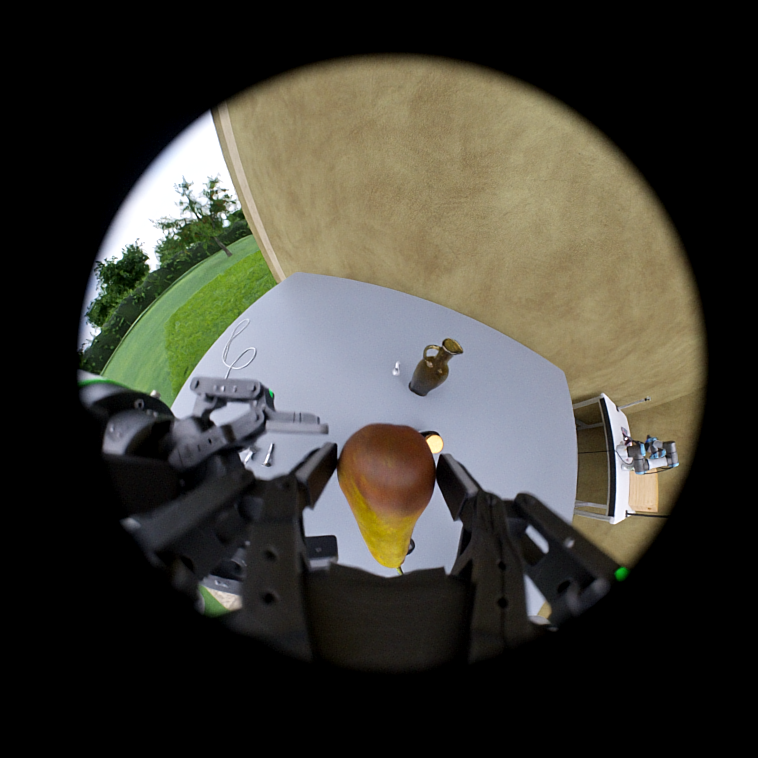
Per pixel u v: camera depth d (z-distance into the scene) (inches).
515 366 18.14
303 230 25.21
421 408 14.04
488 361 17.97
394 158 9.41
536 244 12.30
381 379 15.27
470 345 19.08
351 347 17.01
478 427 13.31
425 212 16.56
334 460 2.85
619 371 12.97
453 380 15.96
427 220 17.71
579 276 10.80
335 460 2.92
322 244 28.34
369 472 2.16
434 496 9.75
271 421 2.33
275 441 10.65
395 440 2.74
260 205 17.87
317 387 14.09
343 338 17.61
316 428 2.70
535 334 25.14
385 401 14.11
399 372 15.66
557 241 9.74
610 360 14.10
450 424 13.37
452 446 12.25
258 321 18.33
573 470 9.48
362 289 23.64
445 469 2.60
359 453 2.49
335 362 15.79
